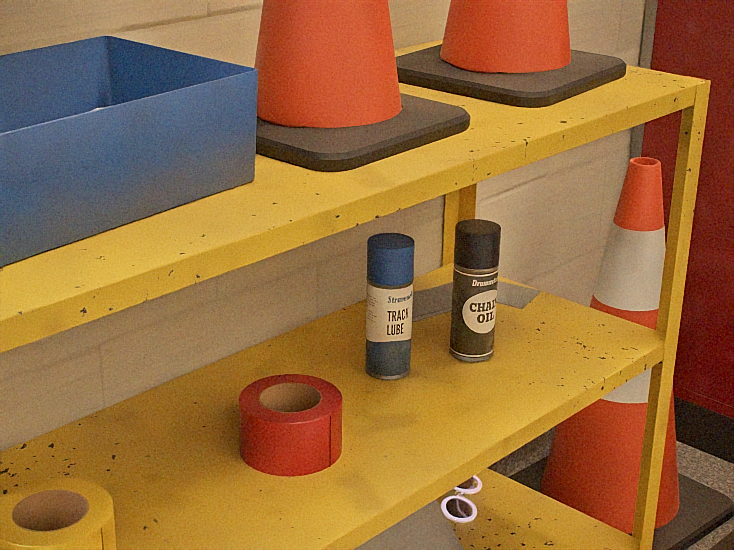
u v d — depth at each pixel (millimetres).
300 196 1278
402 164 1383
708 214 2450
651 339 1906
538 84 1638
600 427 2244
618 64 1755
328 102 1411
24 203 1088
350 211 1271
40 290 1047
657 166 2123
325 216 1245
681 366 2591
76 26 1490
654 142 2488
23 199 1085
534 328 1935
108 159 1148
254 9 1692
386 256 1692
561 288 2496
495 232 1755
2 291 1044
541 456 2584
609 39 2368
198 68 1329
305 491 1500
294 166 1369
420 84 1697
